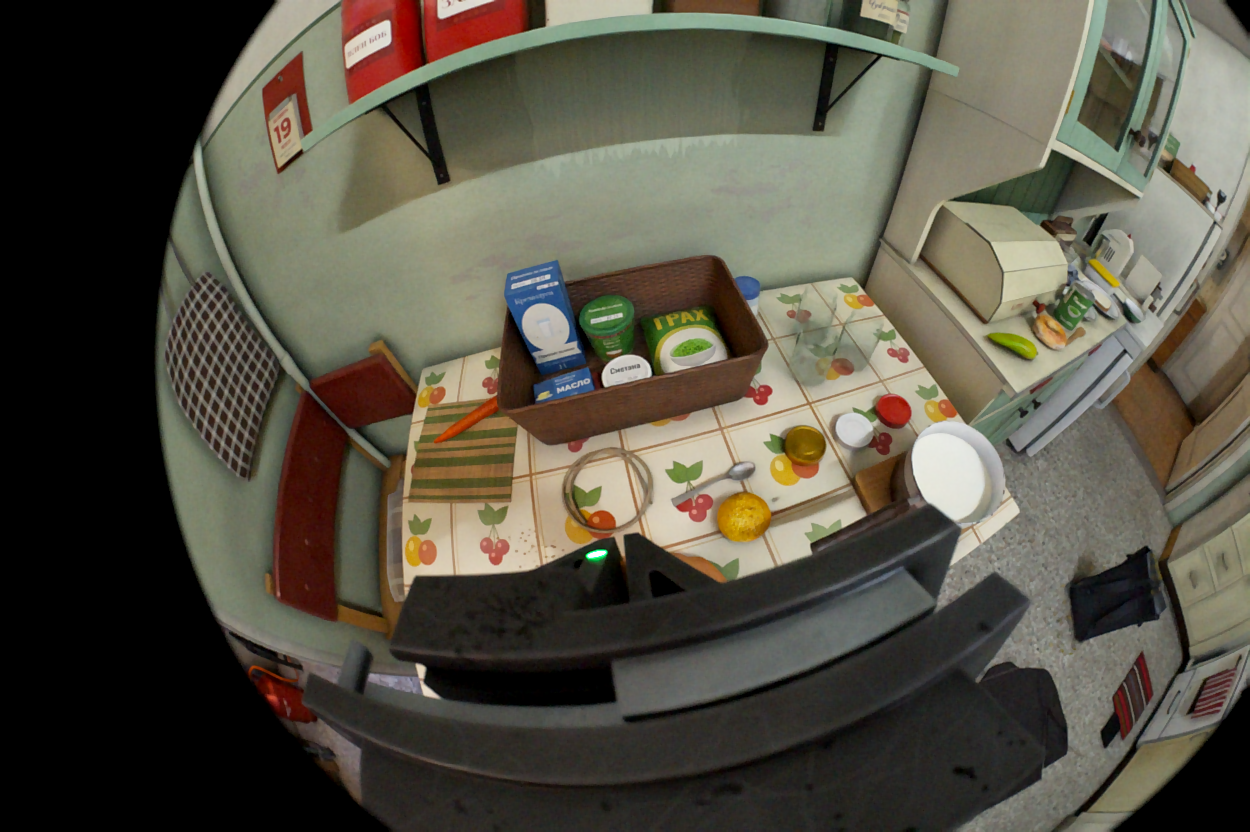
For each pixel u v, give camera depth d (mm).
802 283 878
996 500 433
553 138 436
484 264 531
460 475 471
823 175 663
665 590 76
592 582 52
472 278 538
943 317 712
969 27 389
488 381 600
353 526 481
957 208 686
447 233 456
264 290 246
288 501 255
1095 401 1015
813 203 708
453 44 191
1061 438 1508
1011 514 512
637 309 692
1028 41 308
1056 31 252
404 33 147
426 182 378
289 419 342
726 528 463
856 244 839
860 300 840
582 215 554
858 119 584
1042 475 1364
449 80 288
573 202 530
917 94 565
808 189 679
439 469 468
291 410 354
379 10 95
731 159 578
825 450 566
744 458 562
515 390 495
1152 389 1854
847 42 304
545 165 462
